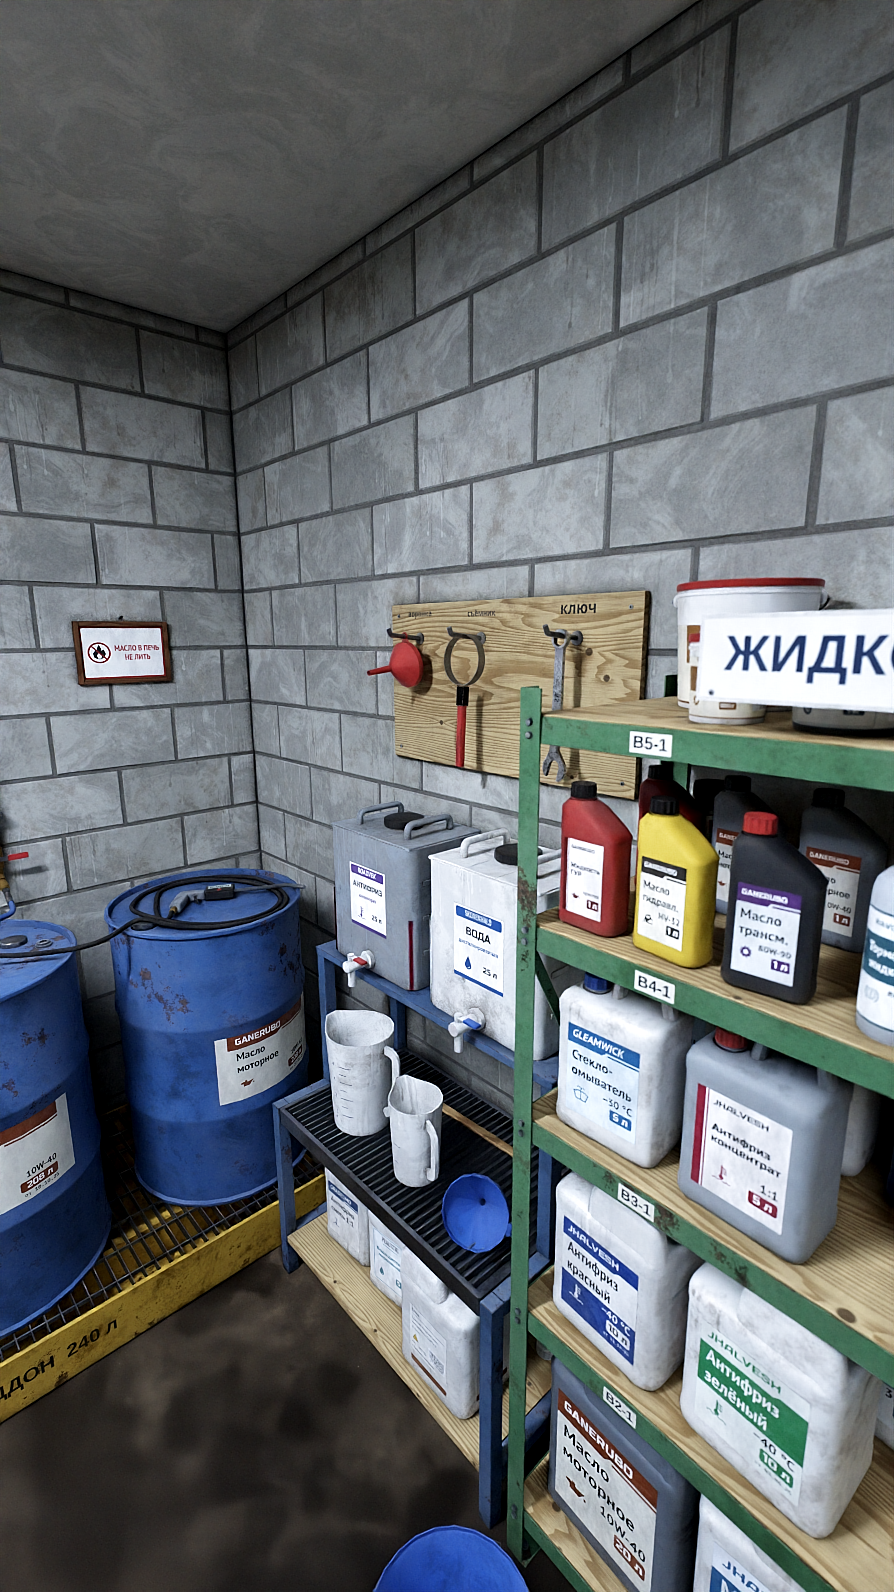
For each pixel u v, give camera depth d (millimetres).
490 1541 1279
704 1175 1023
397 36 1242
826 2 1051
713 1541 1137
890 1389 1076
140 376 2291
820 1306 890
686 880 970
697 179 1225
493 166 1525
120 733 2420
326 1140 1914
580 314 1425
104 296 2173
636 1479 1235
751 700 826
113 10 1188
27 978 1755
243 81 1339
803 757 799
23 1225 1747
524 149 1466
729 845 1154
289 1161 2037
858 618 731
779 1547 986
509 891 1433
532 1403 1621
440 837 1761
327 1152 1810
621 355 1372
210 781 2664
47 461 2155
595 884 1090
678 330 1283
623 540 1429
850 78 1043
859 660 736
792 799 1260
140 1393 1781
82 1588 1421
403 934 1730
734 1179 986
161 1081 2076
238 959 2032
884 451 1080
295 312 2128
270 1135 2204
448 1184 1719
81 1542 1492
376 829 1838
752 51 1131
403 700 1998
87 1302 2014
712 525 1291
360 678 2168
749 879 903
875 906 801
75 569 2250
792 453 1175
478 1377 1583
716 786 1239
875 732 815
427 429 1792
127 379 2263
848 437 1112
